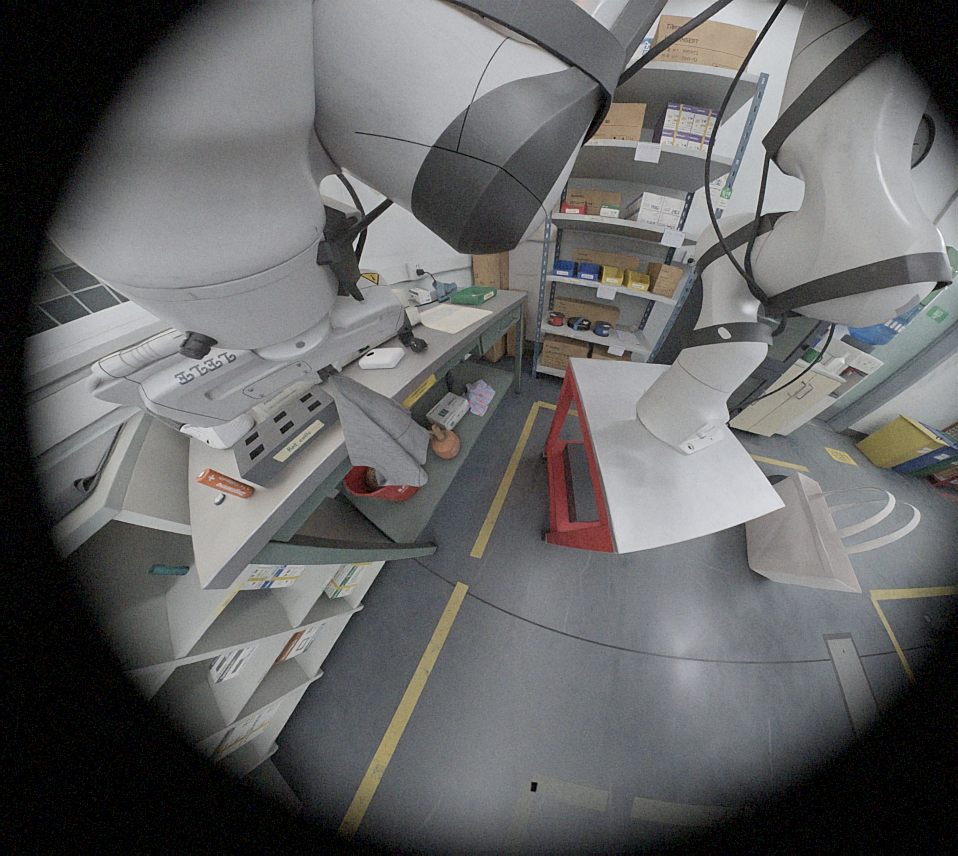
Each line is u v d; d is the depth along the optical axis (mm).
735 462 234
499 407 1244
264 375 77
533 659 311
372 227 507
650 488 219
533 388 1415
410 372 331
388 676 222
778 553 339
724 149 461
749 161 437
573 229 1039
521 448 1001
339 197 363
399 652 283
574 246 1143
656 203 582
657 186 725
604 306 1223
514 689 242
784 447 878
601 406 353
